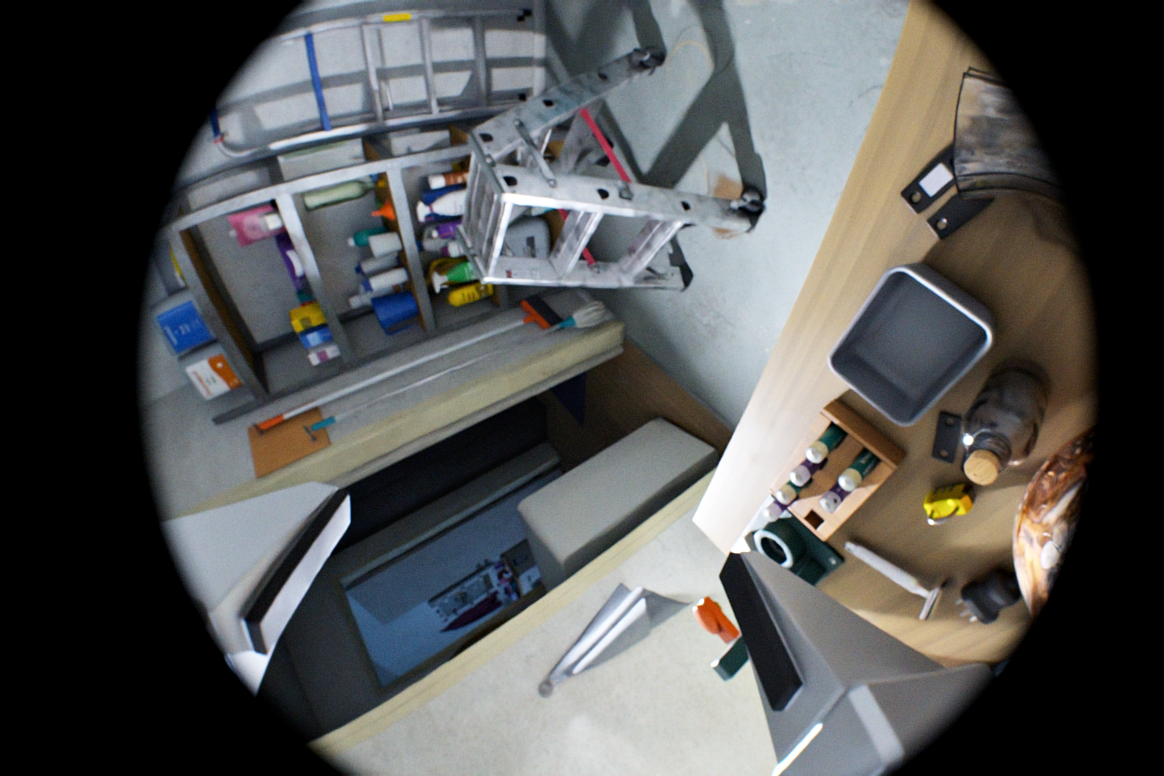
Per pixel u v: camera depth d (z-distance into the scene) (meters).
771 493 0.461
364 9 1.282
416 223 1.931
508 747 0.939
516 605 2.932
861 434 0.326
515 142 1.015
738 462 0.491
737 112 1.223
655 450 1.939
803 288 0.339
